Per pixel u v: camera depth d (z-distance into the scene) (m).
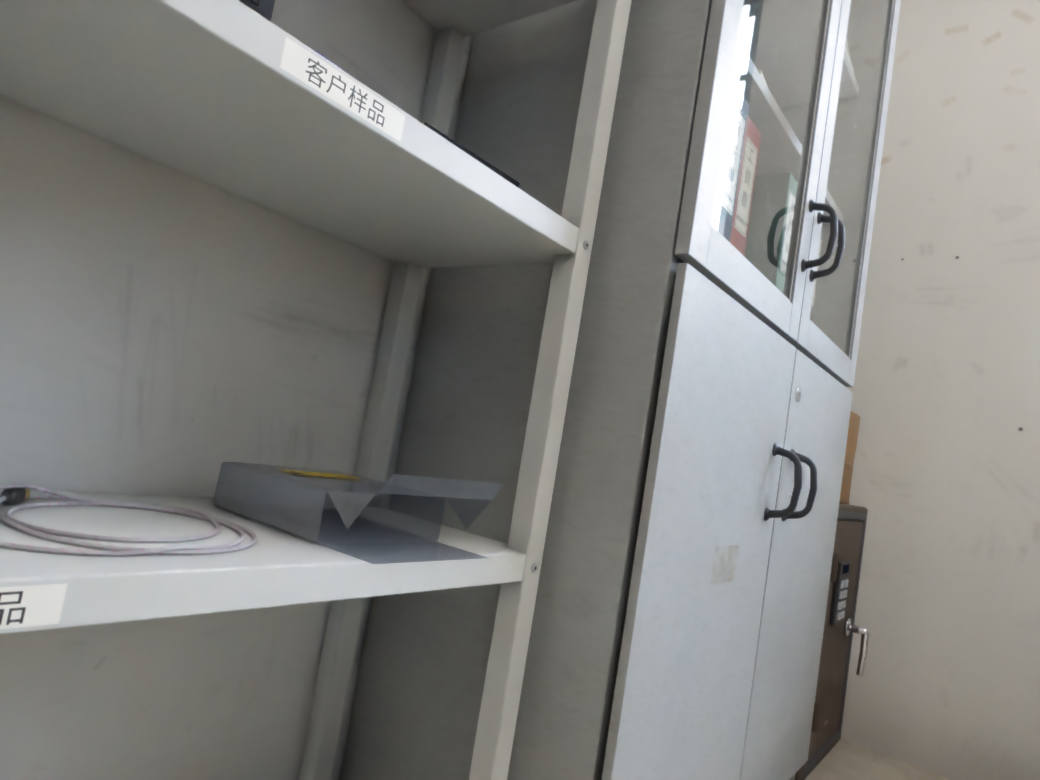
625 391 0.757
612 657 0.718
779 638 1.145
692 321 0.764
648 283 0.763
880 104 1.457
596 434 0.770
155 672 0.724
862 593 1.776
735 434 0.901
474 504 0.860
